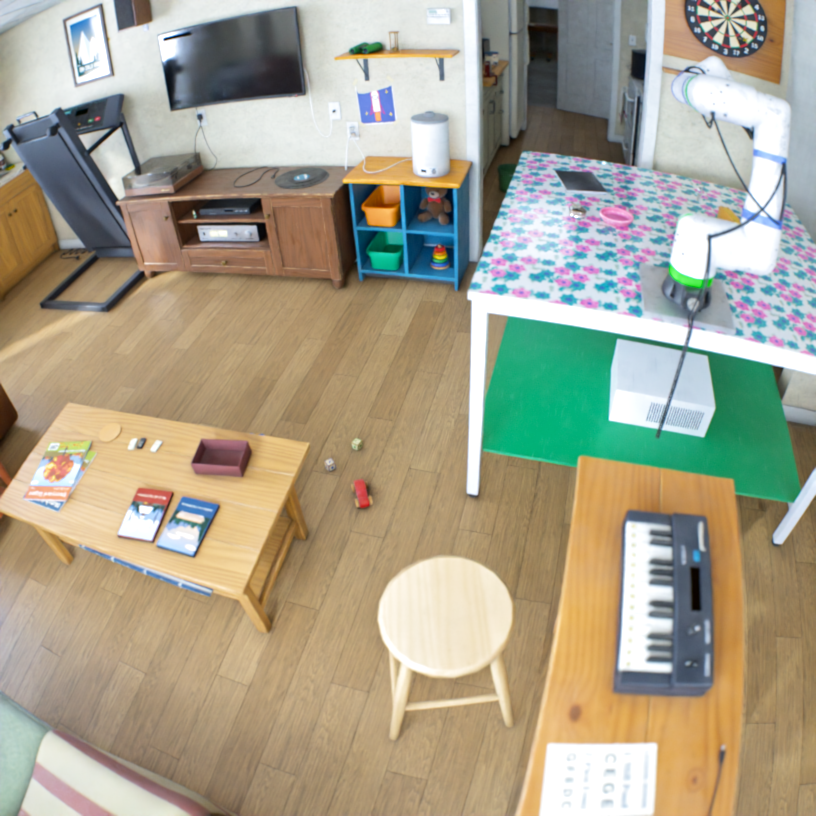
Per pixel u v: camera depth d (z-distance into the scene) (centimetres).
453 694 163.9
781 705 143.0
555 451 201.8
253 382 273.4
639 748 82.1
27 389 284.4
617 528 116.6
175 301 334.2
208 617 185.6
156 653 174.7
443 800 138.8
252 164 333.1
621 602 101.9
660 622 94.8
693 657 87.5
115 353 300.5
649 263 165.6
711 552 109.5
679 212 194.8
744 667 156.5
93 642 176.1
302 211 294.5
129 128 328.9
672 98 237.5
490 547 202.3
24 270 393.2
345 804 138.7
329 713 160.7
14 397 280.2
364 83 279.8
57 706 155.8
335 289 328.3
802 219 255.1
